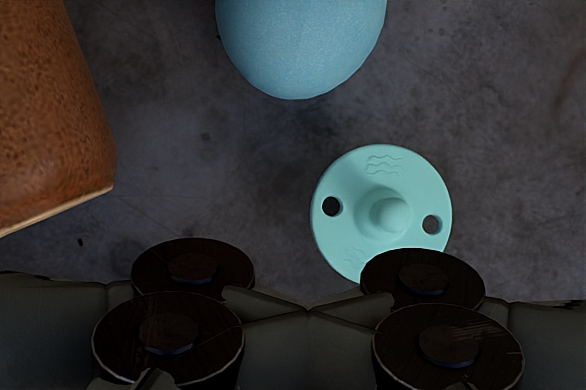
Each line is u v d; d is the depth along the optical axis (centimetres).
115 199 34.2
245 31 29.8
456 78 35.7
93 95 28.7
